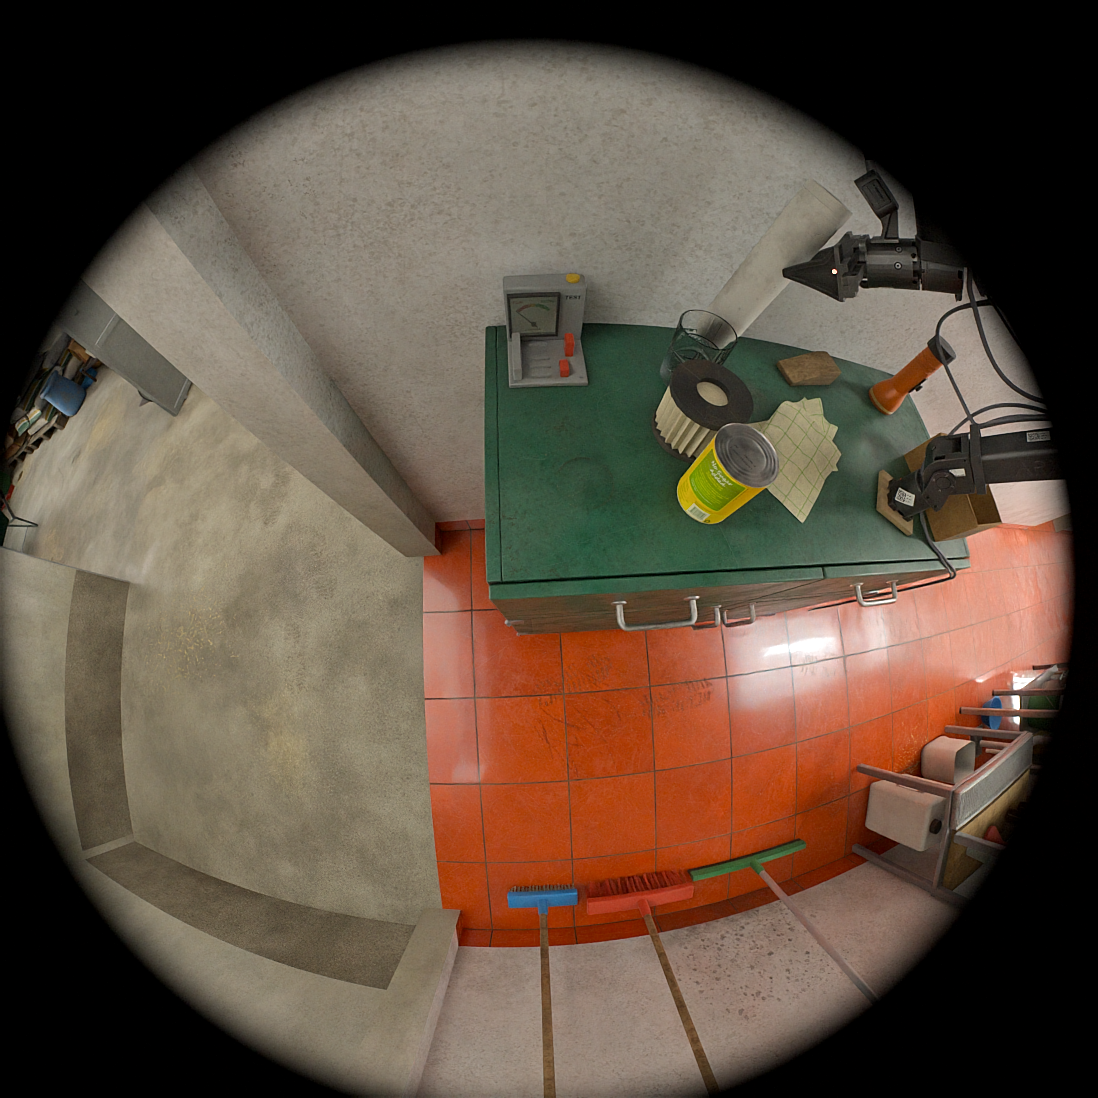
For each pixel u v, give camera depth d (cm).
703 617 88.1
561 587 37.4
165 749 113.4
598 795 112.2
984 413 46.2
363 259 32.1
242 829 107.0
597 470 40.1
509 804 112.0
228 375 35.6
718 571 38.4
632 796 111.8
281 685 121.3
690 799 110.8
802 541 38.0
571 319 40.2
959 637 119.3
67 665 88.6
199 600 129.3
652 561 37.6
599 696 120.0
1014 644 115.6
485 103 16.2
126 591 129.5
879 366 45.1
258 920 83.3
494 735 117.5
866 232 22.4
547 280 35.5
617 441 40.9
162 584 131.3
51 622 82.1
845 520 38.6
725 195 24.2
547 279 35.5
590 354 44.3
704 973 66.7
